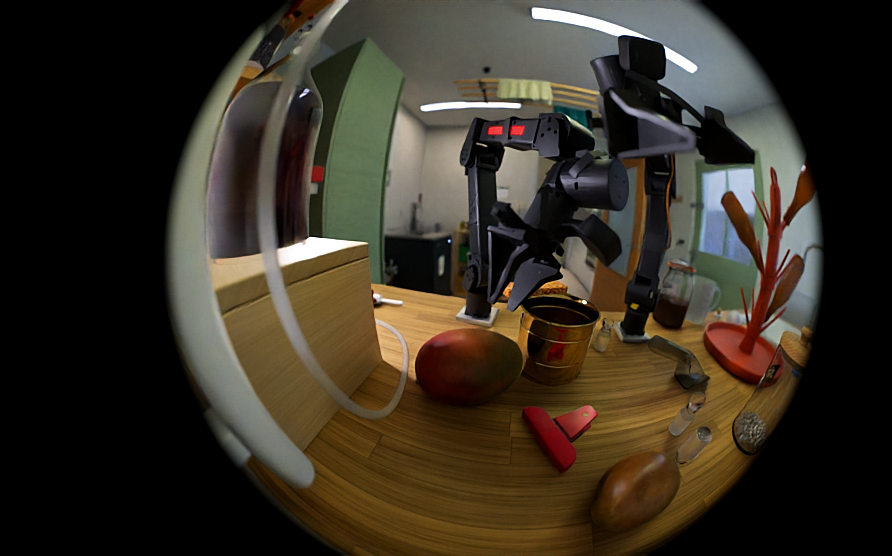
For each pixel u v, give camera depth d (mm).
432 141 2770
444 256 2409
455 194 2900
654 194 379
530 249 214
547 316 389
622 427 182
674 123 75
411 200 2726
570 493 104
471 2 528
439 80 1485
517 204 2766
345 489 71
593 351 372
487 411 230
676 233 1858
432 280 2145
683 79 662
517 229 216
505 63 1215
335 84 583
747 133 495
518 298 277
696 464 67
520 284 287
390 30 673
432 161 2834
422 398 237
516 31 803
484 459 156
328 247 205
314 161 675
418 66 1209
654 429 159
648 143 114
